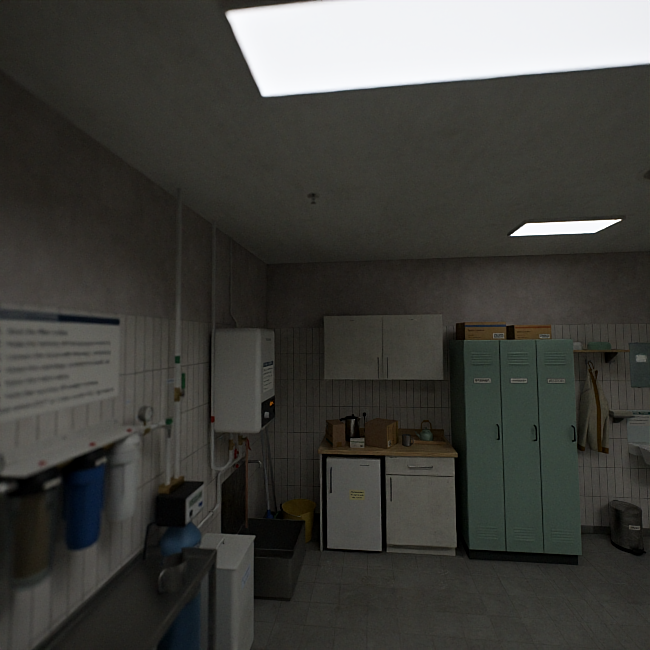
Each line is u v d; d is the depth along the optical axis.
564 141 1.460
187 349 2.100
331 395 3.611
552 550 2.815
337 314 3.645
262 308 3.585
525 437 2.878
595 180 1.826
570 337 3.389
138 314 1.659
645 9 0.848
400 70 1.034
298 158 1.576
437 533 2.932
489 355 2.938
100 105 1.210
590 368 3.274
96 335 1.397
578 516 2.807
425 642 2.125
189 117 1.279
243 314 3.041
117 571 1.493
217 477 2.445
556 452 2.847
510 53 0.976
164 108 1.229
